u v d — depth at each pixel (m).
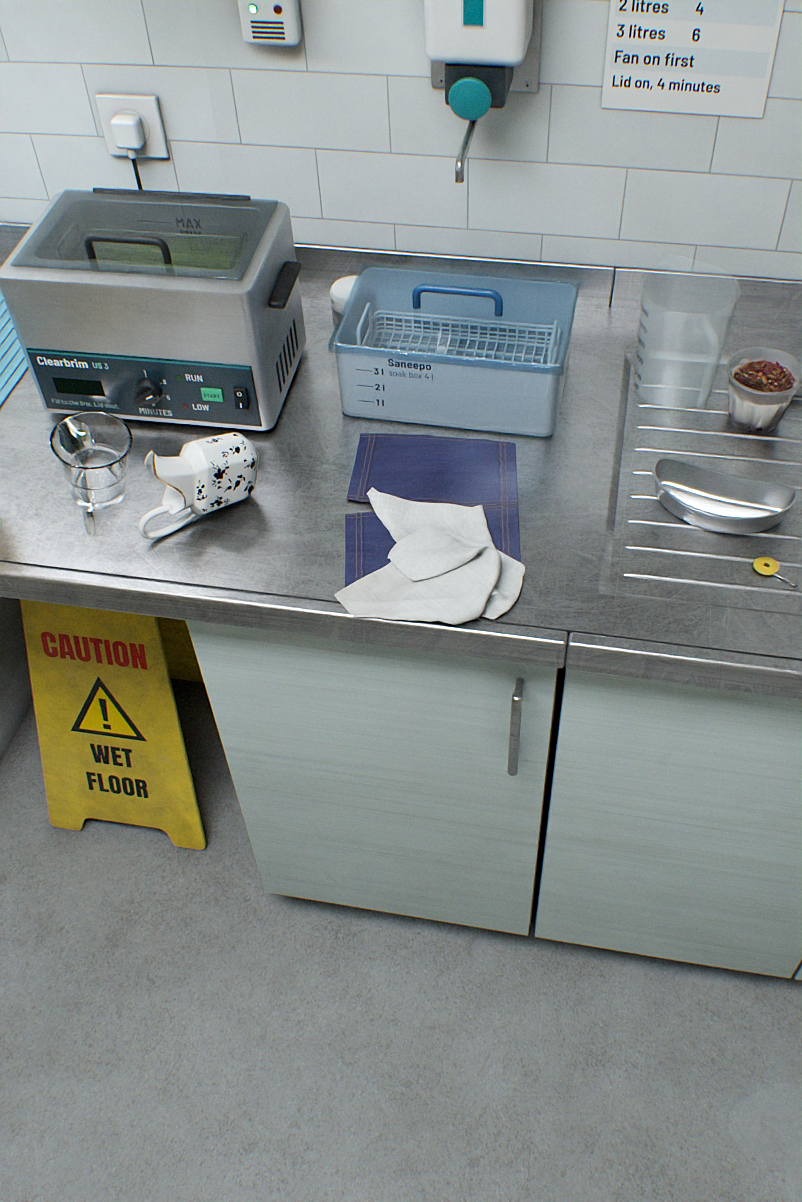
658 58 1.254
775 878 1.464
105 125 1.442
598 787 1.379
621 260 1.459
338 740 1.412
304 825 1.605
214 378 1.290
